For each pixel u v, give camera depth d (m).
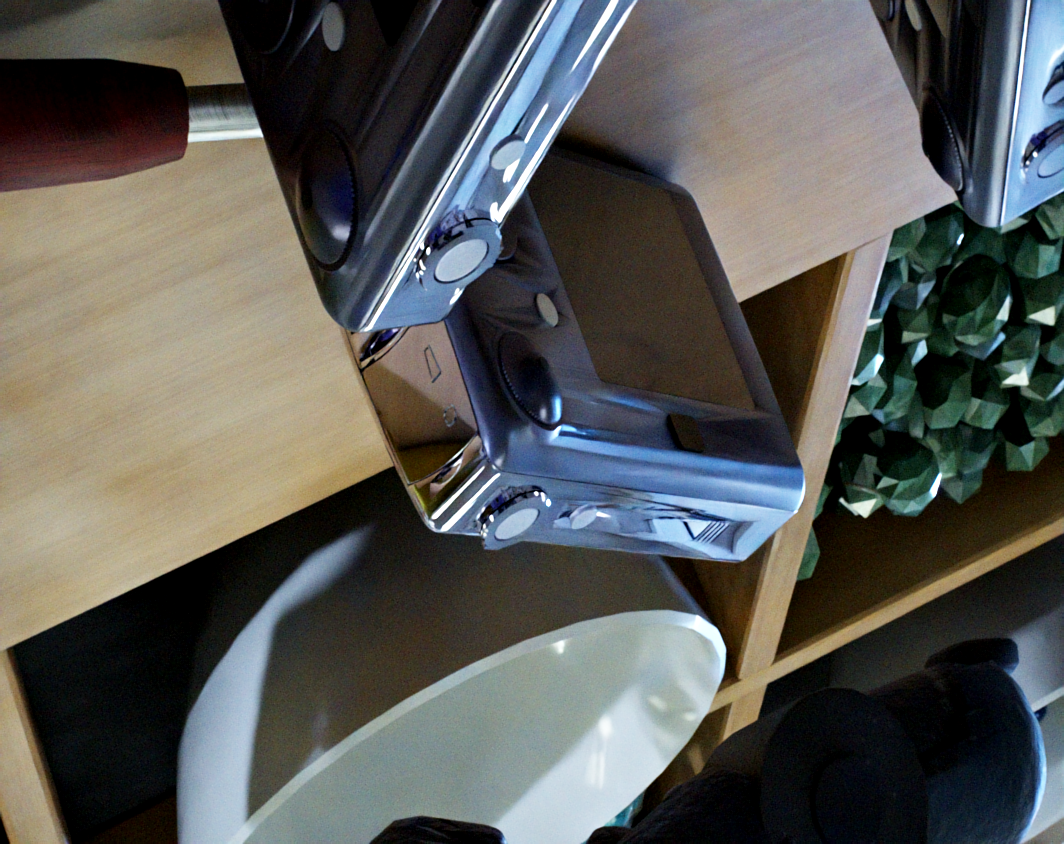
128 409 0.430
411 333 0.377
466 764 0.639
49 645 0.577
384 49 0.301
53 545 0.454
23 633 0.474
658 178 0.447
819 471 0.601
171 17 0.355
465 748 0.639
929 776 0.230
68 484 0.440
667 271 0.429
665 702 0.612
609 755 0.628
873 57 0.457
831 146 0.475
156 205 0.388
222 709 0.542
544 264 0.397
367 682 0.519
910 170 0.498
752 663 0.684
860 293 0.535
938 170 0.378
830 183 0.487
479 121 0.294
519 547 0.536
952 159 0.374
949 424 0.654
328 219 0.310
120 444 0.438
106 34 0.351
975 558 0.706
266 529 0.557
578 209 0.415
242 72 0.328
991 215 0.381
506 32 0.285
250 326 0.428
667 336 0.418
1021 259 0.612
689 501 0.409
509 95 0.292
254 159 0.391
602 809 0.631
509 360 0.372
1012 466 0.703
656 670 0.610
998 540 0.708
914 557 0.705
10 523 0.441
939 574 0.704
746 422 0.426
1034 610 0.755
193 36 0.360
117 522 0.459
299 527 0.550
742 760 0.230
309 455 0.473
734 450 0.418
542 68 0.291
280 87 0.321
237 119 0.349
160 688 0.622
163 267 0.402
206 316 0.419
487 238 0.312
